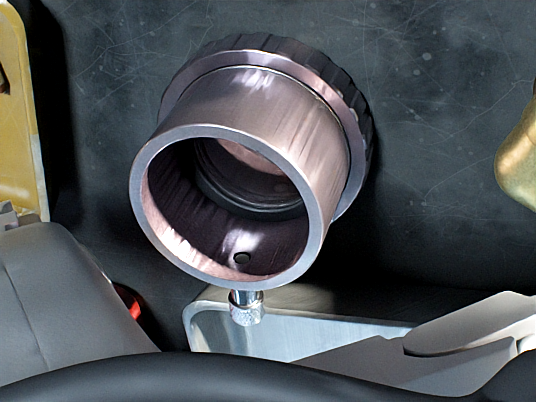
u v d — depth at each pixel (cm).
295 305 27.4
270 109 21.8
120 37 25.7
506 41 22.0
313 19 23.3
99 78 26.9
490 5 21.5
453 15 22.0
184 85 24.6
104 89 27.2
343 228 27.8
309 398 8.6
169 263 31.5
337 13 23.0
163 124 22.2
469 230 26.3
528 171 21.2
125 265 32.3
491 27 21.9
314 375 8.8
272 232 25.8
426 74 23.4
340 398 8.6
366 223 27.4
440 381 12.3
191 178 26.2
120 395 8.7
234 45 23.6
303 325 30.7
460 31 22.2
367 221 27.3
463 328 13.6
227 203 26.4
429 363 12.6
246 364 8.8
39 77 26.2
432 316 26.1
